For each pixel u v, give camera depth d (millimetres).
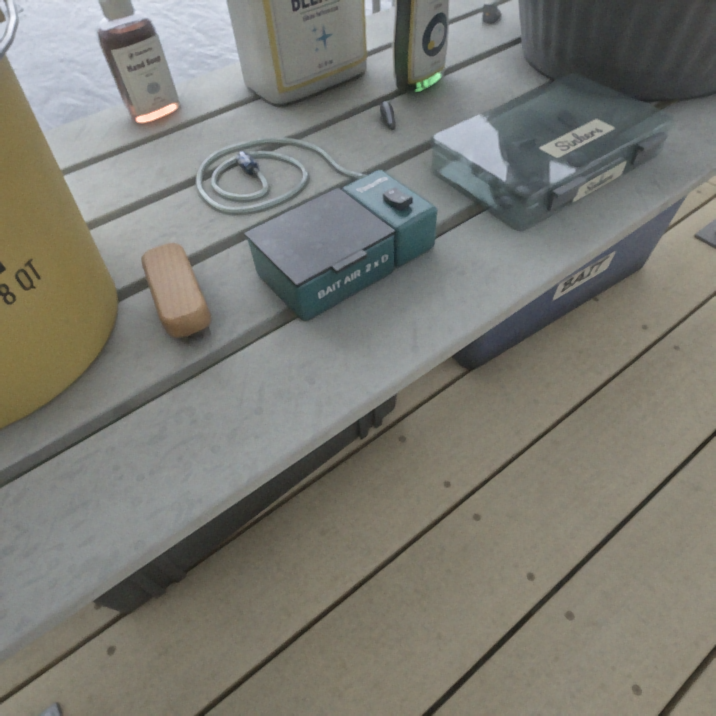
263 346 407
